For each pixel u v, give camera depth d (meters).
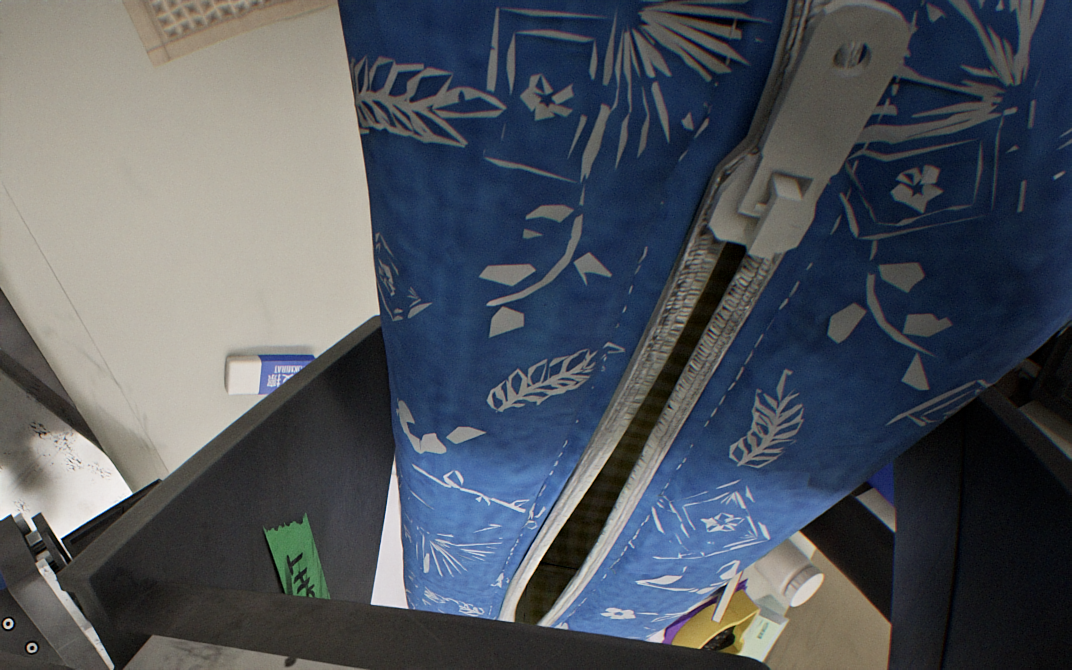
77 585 0.053
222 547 0.067
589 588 0.129
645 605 0.125
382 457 0.101
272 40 0.220
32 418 0.393
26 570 0.298
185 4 0.197
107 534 0.057
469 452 0.086
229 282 0.315
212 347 0.343
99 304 0.304
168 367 0.344
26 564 0.301
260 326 0.341
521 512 0.102
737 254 0.080
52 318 0.301
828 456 0.059
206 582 0.066
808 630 2.257
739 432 0.062
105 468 0.440
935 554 0.053
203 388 0.361
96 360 0.328
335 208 0.296
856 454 0.057
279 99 0.244
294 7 0.207
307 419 0.078
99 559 0.054
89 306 0.303
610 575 0.120
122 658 0.058
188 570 0.063
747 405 0.058
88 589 0.053
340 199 0.292
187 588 0.057
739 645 0.787
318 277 0.326
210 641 0.050
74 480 0.440
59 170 0.244
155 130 0.242
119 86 0.221
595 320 0.054
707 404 0.061
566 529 0.202
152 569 0.058
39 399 0.386
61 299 0.295
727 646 0.806
